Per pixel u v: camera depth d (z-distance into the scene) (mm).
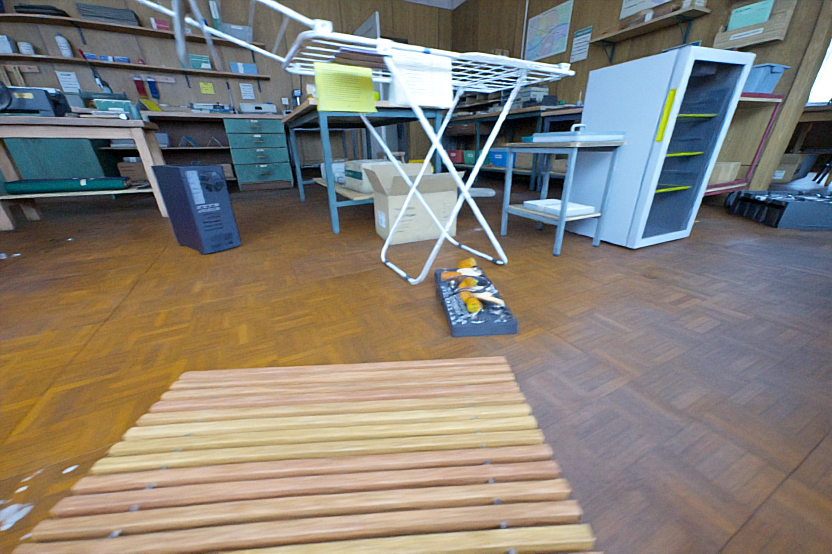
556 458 566
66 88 3566
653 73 1389
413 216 1767
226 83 3938
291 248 1752
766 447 587
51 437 633
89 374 803
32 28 3327
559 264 1452
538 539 431
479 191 3315
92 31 3517
